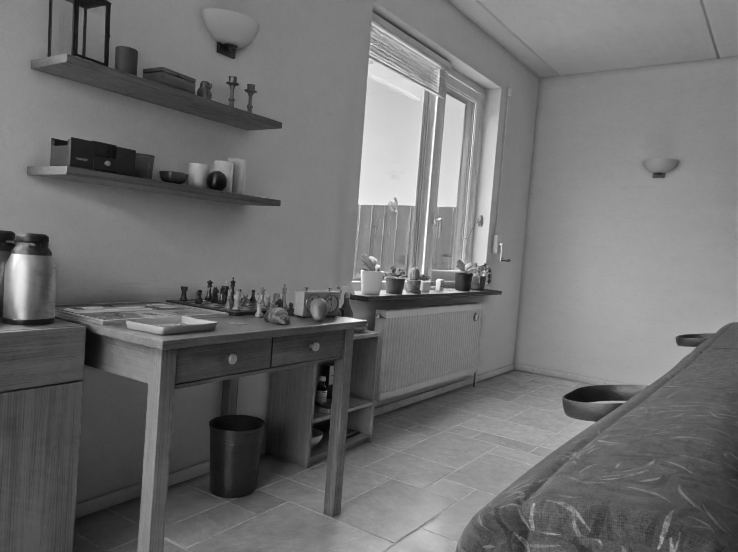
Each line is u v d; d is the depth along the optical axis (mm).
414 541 2115
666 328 4837
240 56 2532
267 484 2509
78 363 1639
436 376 4043
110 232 2120
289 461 2775
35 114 1882
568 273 5268
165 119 2261
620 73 5031
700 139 4705
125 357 1662
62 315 1800
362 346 3156
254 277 2714
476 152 4786
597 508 258
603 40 4415
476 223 4425
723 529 247
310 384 2704
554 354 5338
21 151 1858
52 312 1647
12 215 1853
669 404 468
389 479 2664
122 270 2172
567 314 5274
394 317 3527
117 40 2080
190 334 1634
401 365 3647
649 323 4906
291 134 2827
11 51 1812
